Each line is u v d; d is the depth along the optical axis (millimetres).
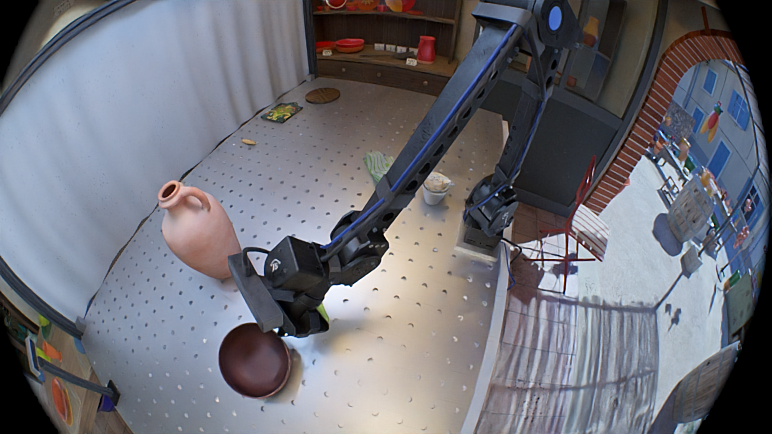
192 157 792
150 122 563
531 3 150
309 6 1006
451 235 639
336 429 329
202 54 657
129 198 552
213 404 320
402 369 419
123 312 400
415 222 666
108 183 456
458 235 619
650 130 947
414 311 504
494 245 567
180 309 455
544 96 219
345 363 426
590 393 837
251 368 389
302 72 1290
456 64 1761
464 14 1561
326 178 771
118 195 506
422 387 393
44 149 174
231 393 349
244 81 915
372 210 295
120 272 479
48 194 212
